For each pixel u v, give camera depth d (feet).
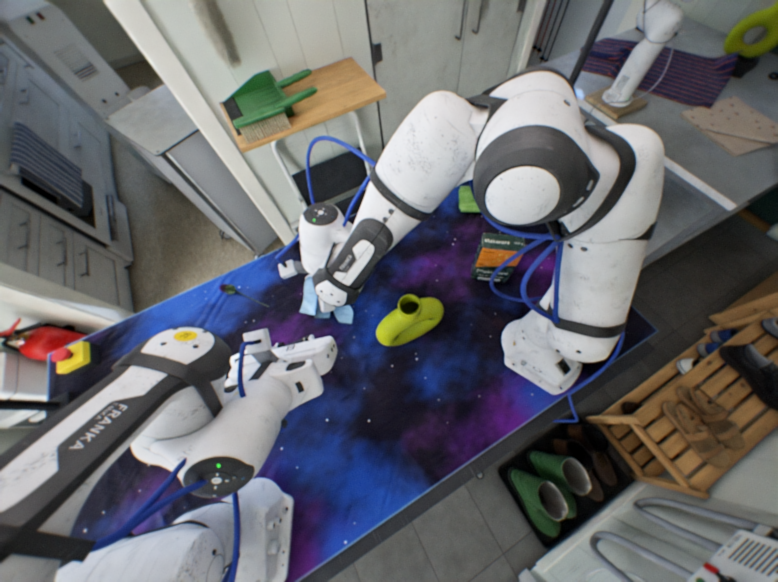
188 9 2.583
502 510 4.170
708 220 3.618
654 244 5.206
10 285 3.627
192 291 3.043
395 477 2.213
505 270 2.689
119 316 5.017
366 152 4.611
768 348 3.982
